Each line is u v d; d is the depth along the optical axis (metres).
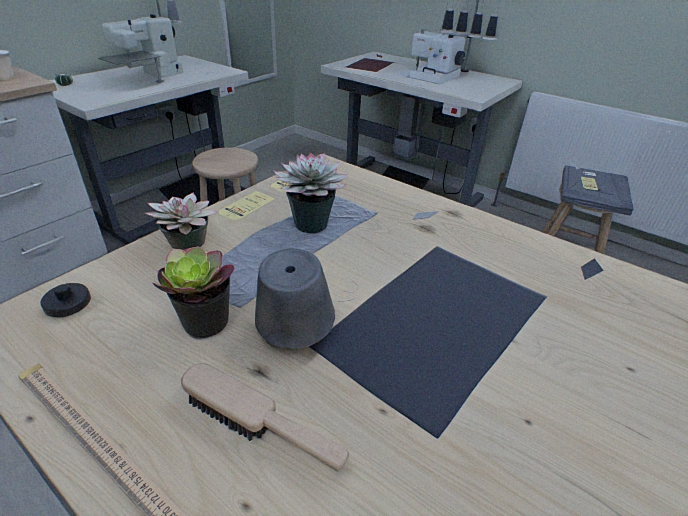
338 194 1.039
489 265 0.835
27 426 0.540
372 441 0.539
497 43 2.482
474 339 0.679
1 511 1.296
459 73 2.478
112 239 2.420
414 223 0.947
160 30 2.208
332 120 3.464
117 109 1.942
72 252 2.009
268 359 0.636
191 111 2.517
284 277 0.585
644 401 0.599
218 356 0.637
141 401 0.573
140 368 0.615
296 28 3.279
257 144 3.470
